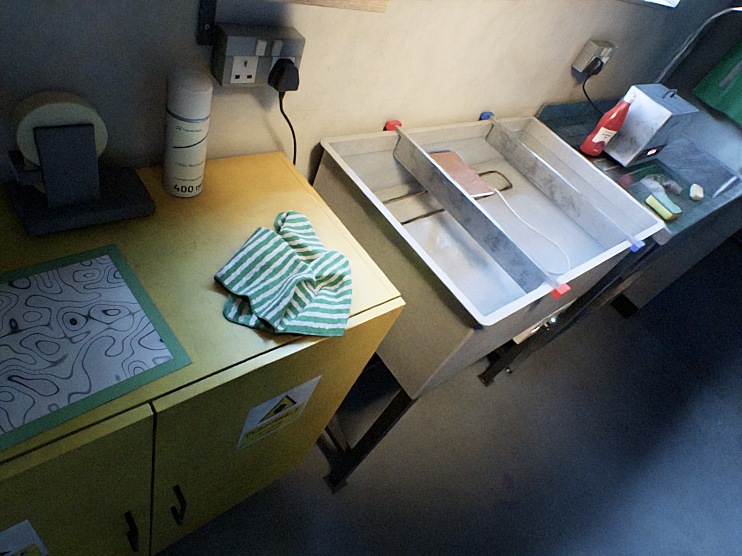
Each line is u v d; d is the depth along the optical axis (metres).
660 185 1.579
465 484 1.646
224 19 0.733
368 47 0.951
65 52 0.637
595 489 1.818
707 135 2.126
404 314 0.986
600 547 1.664
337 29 0.873
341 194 1.035
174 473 0.785
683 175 2.157
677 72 2.146
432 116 1.270
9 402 0.528
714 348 2.744
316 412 1.049
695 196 1.626
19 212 0.666
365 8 0.578
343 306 0.757
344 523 1.427
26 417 0.524
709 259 3.506
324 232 0.893
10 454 0.498
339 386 0.999
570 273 1.014
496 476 1.708
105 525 0.774
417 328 0.967
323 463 1.525
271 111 0.926
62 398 0.550
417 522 1.504
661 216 1.485
